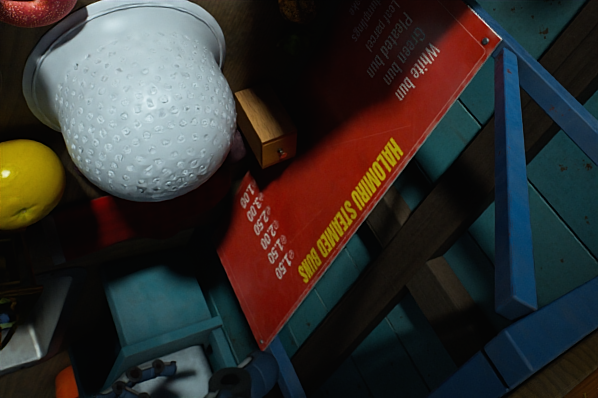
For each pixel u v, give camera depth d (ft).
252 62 2.644
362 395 3.463
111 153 1.862
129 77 1.886
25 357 4.195
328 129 2.665
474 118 2.825
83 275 3.750
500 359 0.920
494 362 0.929
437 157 2.993
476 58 2.039
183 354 3.727
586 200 2.398
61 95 1.985
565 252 2.472
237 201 3.291
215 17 2.325
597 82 2.273
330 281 3.671
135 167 1.886
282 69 2.799
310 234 2.783
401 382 3.217
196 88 1.972
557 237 2.498
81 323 4.224
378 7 2.404
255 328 3.172
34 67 2.012
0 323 2.411
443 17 2.147
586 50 2.233
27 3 1.788
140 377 2.344
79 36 1.978
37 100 2.104
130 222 2.936
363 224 3.428
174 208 3.059
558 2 2.474
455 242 2.915
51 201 2.176
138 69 1.908
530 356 0.897
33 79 2.029
